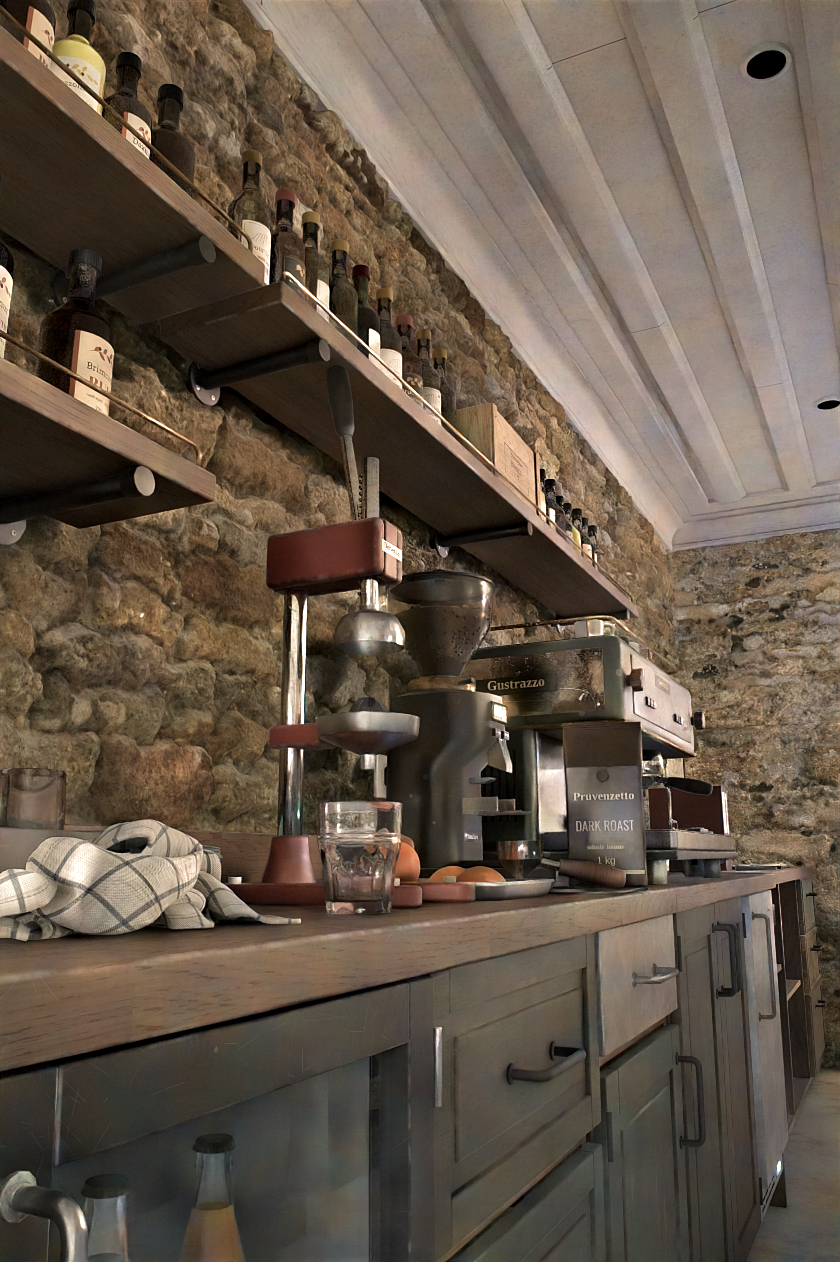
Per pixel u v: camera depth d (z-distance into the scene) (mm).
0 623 1154
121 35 1474
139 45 1517
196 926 666
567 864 1443
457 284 2703
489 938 866
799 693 4728
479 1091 885
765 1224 2471
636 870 1581
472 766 1667
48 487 1109
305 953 603
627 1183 1274
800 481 4556
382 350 1860
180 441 1527
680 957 1666
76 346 1101
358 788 1907
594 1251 1125
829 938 4444
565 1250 1041
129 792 1325
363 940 668
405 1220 708
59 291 1270
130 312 1370
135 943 557
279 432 1781
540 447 3261
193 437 1548
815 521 4838
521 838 1869
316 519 1884
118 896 592
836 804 4540
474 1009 904
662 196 2617
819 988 4272
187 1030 530
